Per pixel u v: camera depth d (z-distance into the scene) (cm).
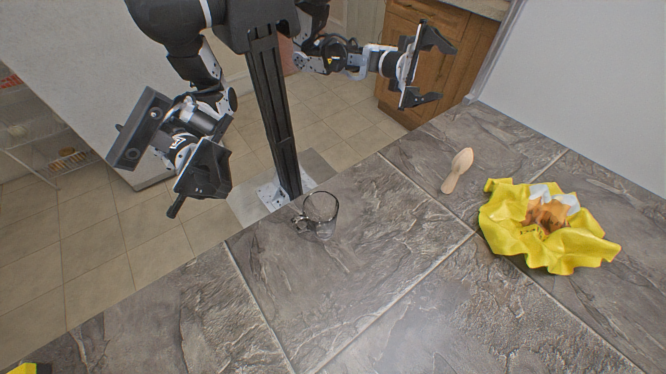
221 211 156.5
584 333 50.5
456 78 137.4
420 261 60.0
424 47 50.9
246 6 45.0
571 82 72.8
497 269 58.5
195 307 55.0
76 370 48.7
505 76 85.6
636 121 66.1
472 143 83.1
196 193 34.7
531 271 58.0
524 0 70.7
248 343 50.8
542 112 82.0
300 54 69.8
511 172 75.5
